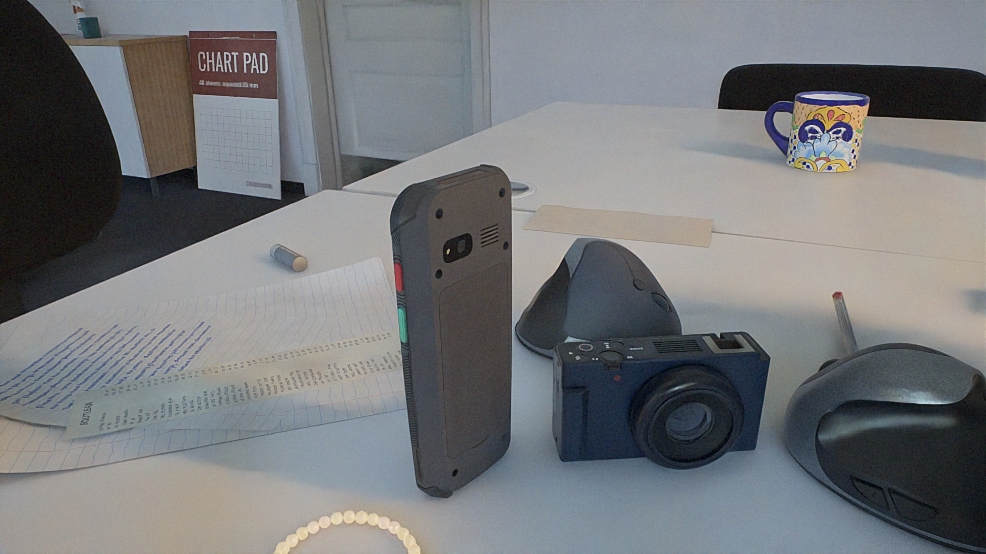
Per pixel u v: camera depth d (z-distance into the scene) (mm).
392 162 3429
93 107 1145
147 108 3381
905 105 1316
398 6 3119
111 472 356
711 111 1390
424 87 3201
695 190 855
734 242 656
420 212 269
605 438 349
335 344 479
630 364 333
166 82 3453
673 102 2570
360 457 364
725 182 887
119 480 350
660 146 1095
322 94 3387
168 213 3295
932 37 2147
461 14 2989
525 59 2767
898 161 971
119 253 2791
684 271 592
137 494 340
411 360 295
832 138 902
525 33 2728
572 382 334
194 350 473
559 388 344
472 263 297
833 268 591
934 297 533
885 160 978
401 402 411
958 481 293
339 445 374
